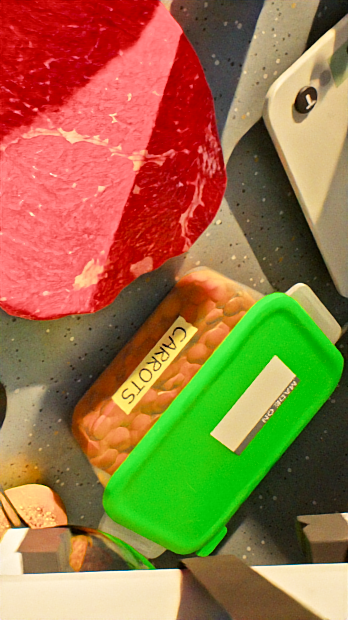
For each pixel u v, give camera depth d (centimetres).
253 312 38.6
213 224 45.2
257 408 41.8
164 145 38.4
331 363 43.9
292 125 42.7
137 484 39.1
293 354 41.6
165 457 39.4
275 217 47.8
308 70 41.6
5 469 44.4
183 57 37.1
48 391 43.7
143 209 39.4
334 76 42.8
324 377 44.1
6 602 10.2
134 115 36.6
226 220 45.6
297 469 52.2
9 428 43.3
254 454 43.5
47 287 38.2
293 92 41.7
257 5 40.3
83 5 33.2
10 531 15.7
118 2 34.1
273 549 49.9
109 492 38.3
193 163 40.1
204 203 41.6
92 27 33.9
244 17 40.2
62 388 44.2
